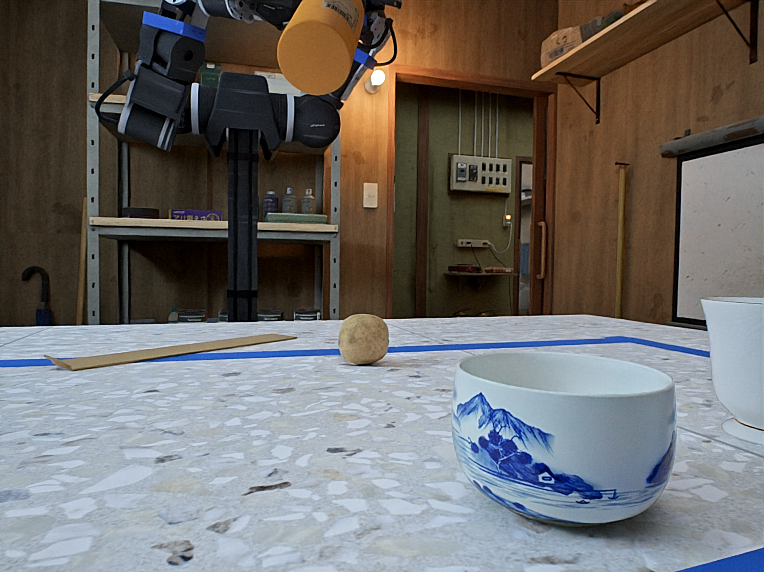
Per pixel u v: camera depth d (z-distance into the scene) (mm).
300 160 2345
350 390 369
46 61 2044
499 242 4416
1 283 2036
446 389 375
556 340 635
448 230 4280
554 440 161
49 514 179
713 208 1775
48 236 2076
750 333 254
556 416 161
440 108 4213
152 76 747
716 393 282
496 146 4346
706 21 1789
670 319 1971
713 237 1775
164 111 784
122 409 311
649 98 2072
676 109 1939
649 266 2077
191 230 1797
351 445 256
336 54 512
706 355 533
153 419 292
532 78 2402
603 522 166
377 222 2459
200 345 544
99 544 160
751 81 1640
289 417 301
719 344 273
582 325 808
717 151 1757
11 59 2009
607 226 2322
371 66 1053
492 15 2577
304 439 263
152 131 791
